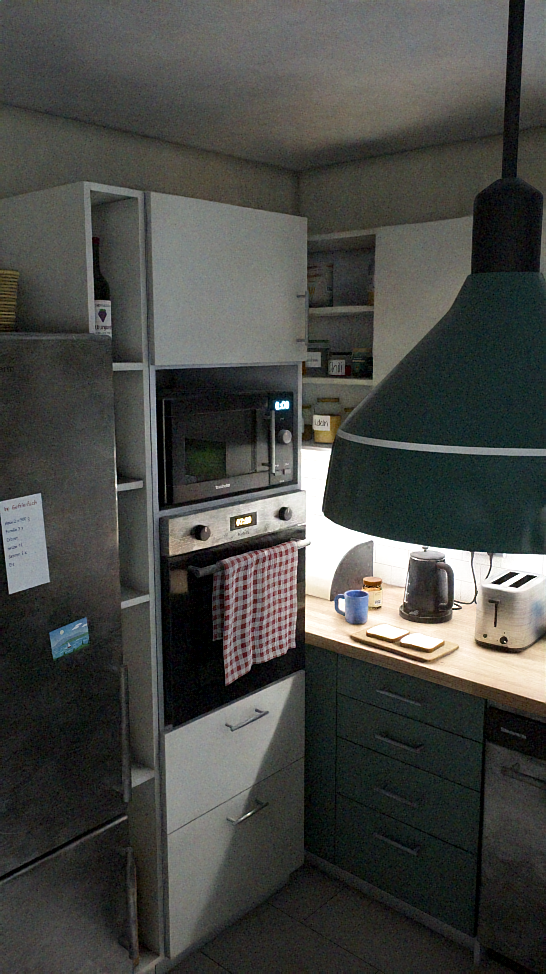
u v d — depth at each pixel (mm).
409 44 1863
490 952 2483
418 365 525
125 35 1802
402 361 553
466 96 2259
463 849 2419
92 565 1885
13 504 1711
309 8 1660
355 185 3070
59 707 1862
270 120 2496
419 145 2820
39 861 1876
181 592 2192
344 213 3119
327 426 3004
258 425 2371
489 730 2285
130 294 2051
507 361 492
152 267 2017
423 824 2500
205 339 2174
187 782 2316
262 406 2374
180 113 2416
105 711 1963
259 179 3099
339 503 533
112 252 2077
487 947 2485
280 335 2391
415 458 481
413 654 2436
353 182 3074
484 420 472
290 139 2730
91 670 1918
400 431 495
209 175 2912
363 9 1666
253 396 2342
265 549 2344
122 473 2168
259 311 2314
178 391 2448
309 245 2975
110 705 1972
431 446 477
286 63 1987
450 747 2398
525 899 2282
